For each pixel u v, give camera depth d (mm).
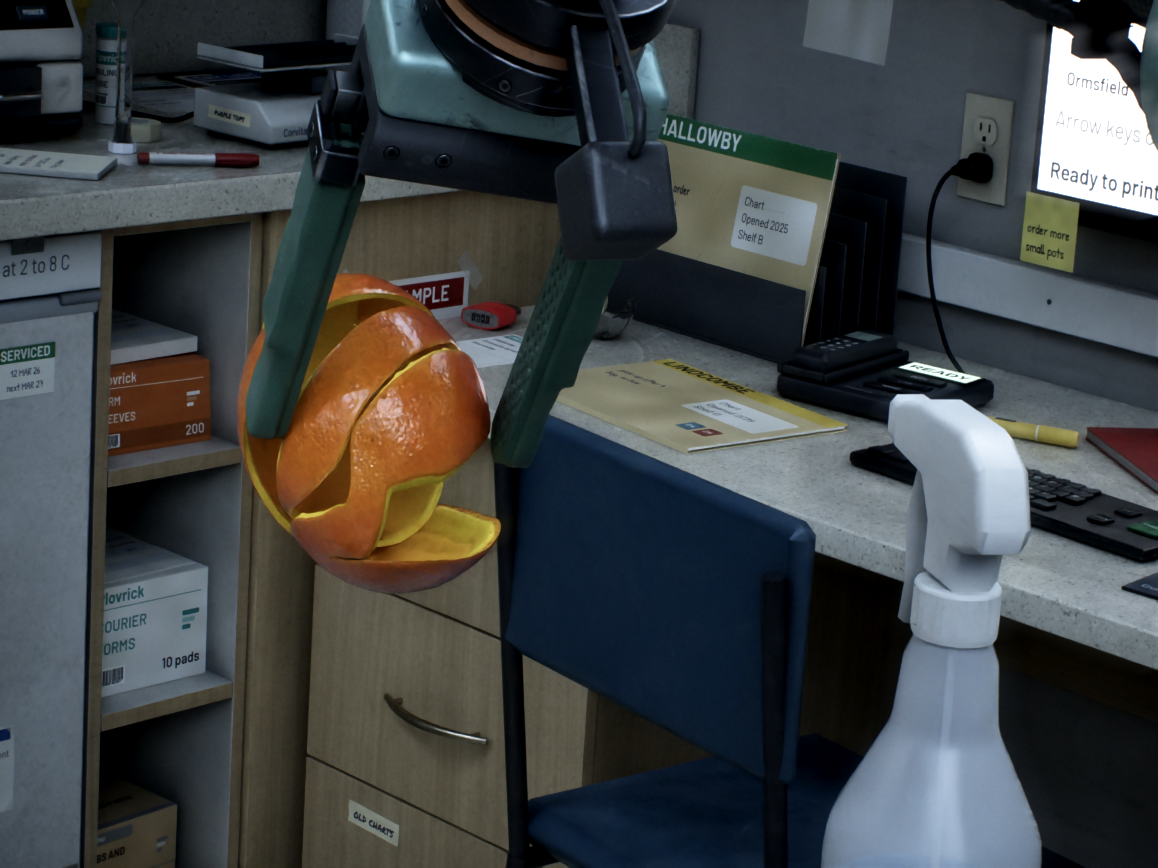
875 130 3433
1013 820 1075
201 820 3375
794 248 3271
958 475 1049
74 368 3029
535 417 874
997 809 1070
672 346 3313
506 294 3487
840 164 3385
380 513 857
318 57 3359
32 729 3082
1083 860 3339
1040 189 3150
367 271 3310
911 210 3408
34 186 2968
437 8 763
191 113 3383
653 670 2432
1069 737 3333
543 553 2544
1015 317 3282
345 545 862
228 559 3280
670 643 2410
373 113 777
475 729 3124
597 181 712
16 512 3011
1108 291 3189
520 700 2621
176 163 3142
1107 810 3307
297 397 852
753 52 3554
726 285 3315
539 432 879
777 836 2337
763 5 3534
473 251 3431
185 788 3390
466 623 3116
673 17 3641
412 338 872
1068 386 3278
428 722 3132
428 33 770
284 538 3299
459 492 3099
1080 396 3229
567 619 2524
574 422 2948
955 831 1063
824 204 3244
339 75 796
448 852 3179
